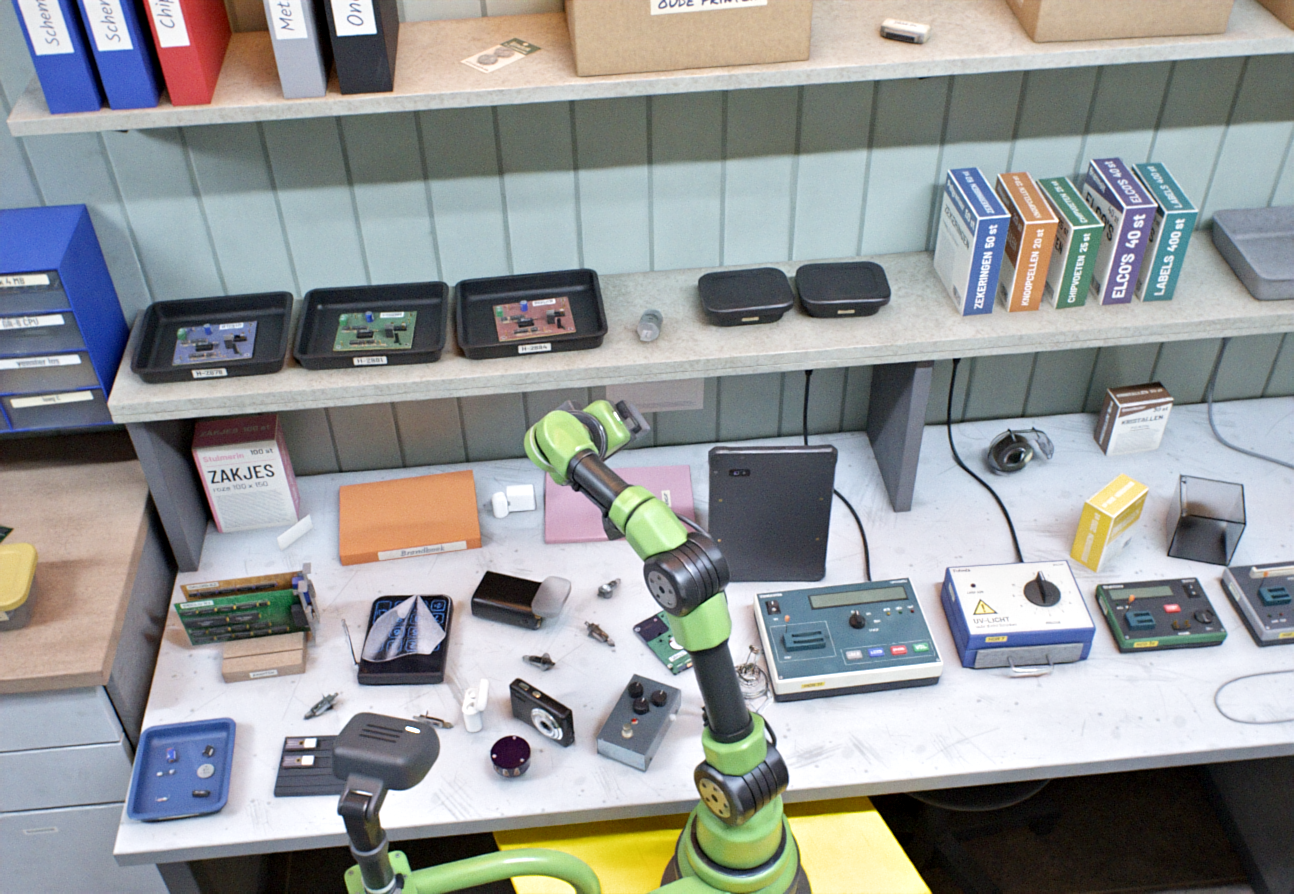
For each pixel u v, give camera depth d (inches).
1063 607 67.04
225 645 68.86
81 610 65.76
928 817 87.02
